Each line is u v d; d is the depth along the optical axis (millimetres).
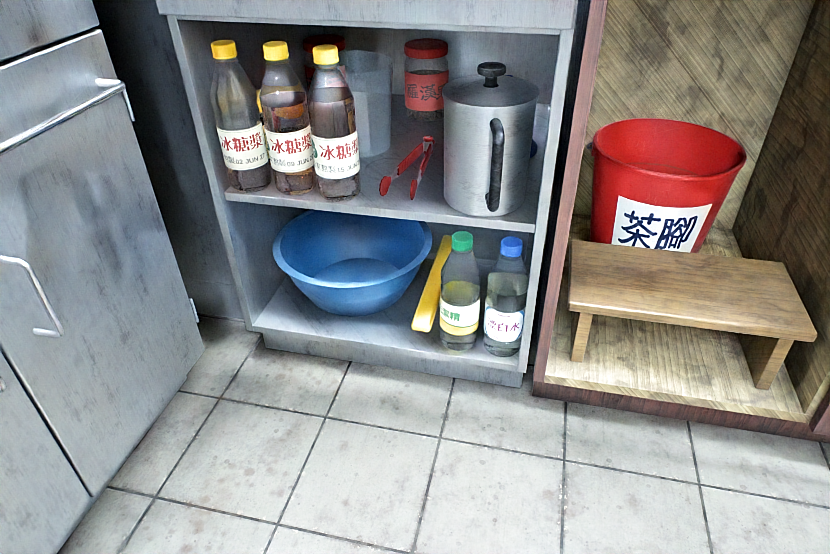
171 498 867
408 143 1024
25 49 594
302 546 803
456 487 873
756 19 1023
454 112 743
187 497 868
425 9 637
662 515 831
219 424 978
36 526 686
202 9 696
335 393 1029
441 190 880
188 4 696
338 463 911
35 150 621
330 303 1006
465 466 903
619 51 1105
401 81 1215
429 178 913
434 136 1047
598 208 1080
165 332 887
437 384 1042
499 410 992
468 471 895
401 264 1158
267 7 676
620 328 1009
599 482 876
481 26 636
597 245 987
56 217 659
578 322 896
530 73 1145
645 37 1081
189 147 969
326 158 804
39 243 640
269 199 876
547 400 1008
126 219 772
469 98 733
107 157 724
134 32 868
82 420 738
